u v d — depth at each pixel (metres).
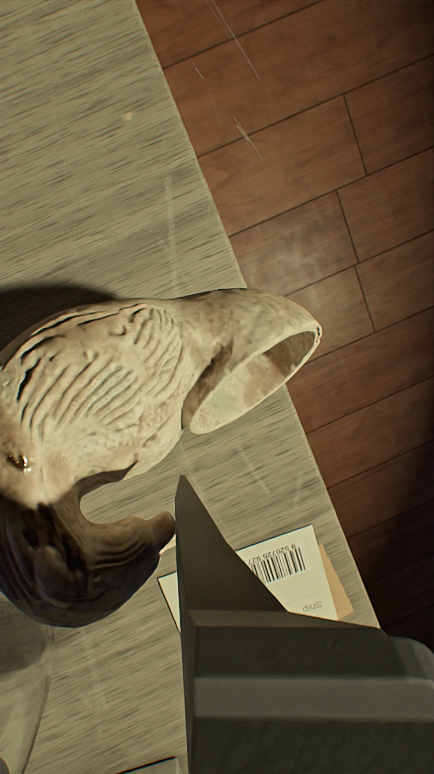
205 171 1.021
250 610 0.068
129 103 0.206
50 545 0.102
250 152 1.023
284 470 0.265
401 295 1.158
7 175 0.207
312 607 0.291
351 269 1.123
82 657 0.279
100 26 0.197
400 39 1.004
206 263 0.228
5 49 0.194
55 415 0.105
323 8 0.969
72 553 0.104
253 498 0.267
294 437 0.260
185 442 0.252
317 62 0.994
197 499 0.107
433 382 1.235
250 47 0.970
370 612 0.301
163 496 0.259
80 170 0.210
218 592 0.072
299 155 1.039
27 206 0.211
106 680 0.286
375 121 1.042
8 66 0.196
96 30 0.197
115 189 0.214
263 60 0.979
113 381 0.109
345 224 1.093
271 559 0.278
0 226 0.212
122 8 0.196
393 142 1.059
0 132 0.202
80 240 0.218
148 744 0.304
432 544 1.376
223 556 0.083
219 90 0.983
